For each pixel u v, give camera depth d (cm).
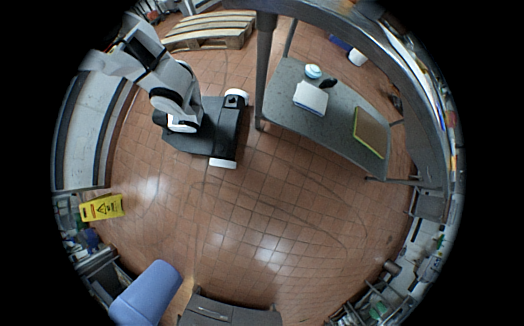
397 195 104.0
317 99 65.2
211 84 91.8
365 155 72.6
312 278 100.9
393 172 102.5
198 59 90.0
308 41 93.7
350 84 97.0
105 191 87.6
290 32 44.0
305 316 104.7
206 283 96.3
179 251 94.3
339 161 98.0
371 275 107.8
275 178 96.2
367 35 5.8
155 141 91.0
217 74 91.7
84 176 43.0
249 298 98.9
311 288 101.5
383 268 104.1
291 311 102.5
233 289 97.6
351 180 99.0
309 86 64.8
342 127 71.3
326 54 95.0
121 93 64.9
